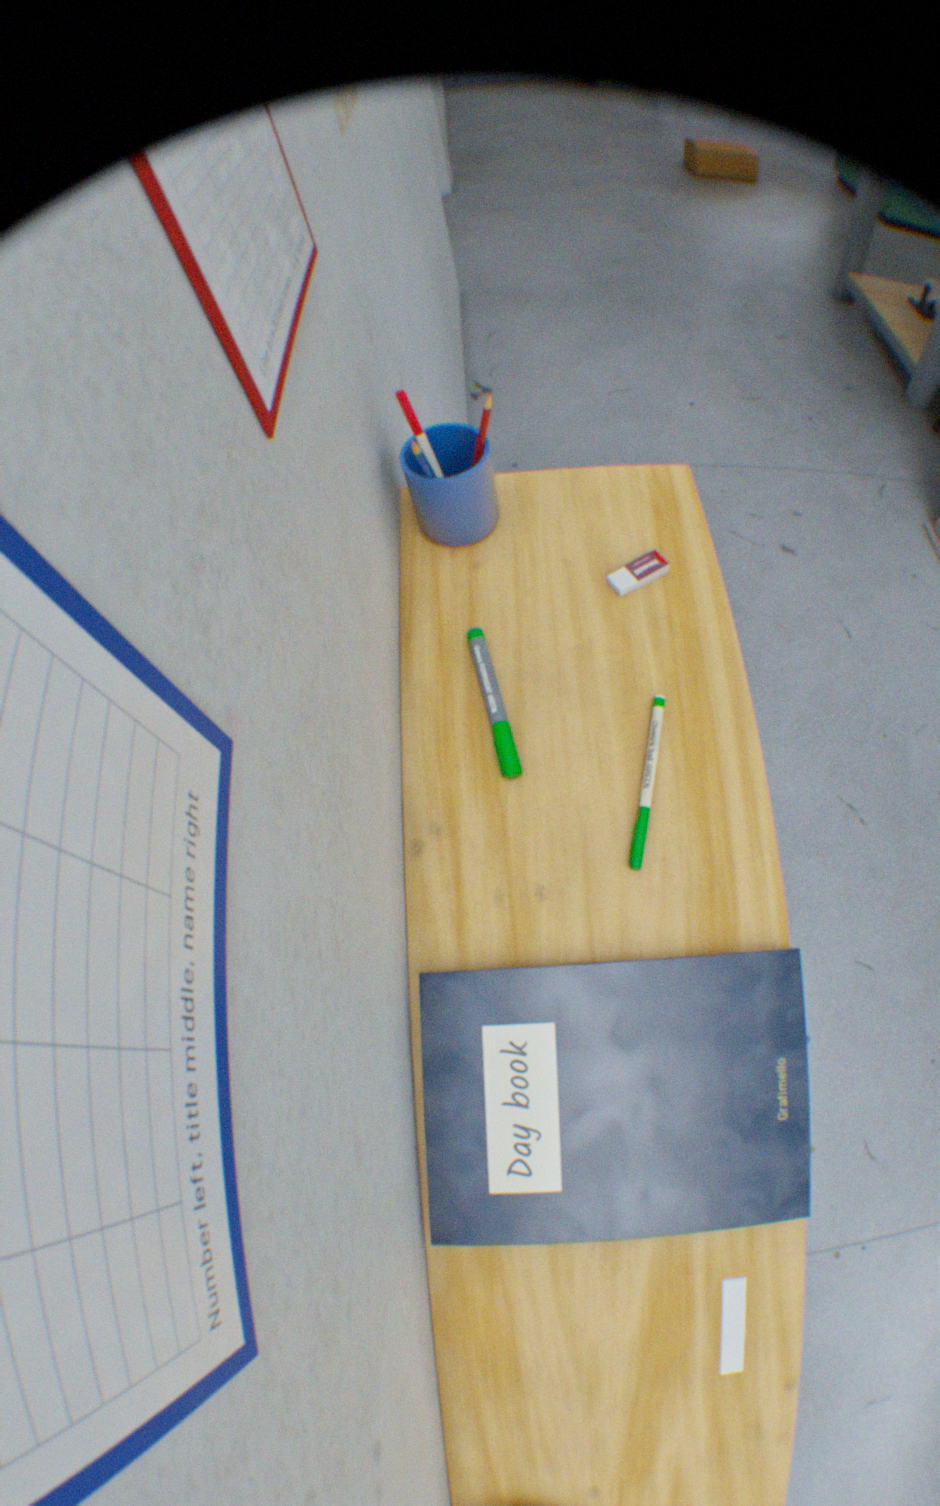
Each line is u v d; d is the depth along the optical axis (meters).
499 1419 0.484
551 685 0.607
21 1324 0.108
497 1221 0.507
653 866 0.567
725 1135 0.503
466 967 0.565
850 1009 1.418
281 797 0.324
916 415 1.736
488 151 2.435
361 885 0.454
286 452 0.331
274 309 0.283
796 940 1.461
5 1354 0.100
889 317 1.655
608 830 0.576
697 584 0.615
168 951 0.205
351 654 0.462
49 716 0.149
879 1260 1.290
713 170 2.161
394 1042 0.504
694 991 0.528
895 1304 1.259
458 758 0.601
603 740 0.592
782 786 1.532
